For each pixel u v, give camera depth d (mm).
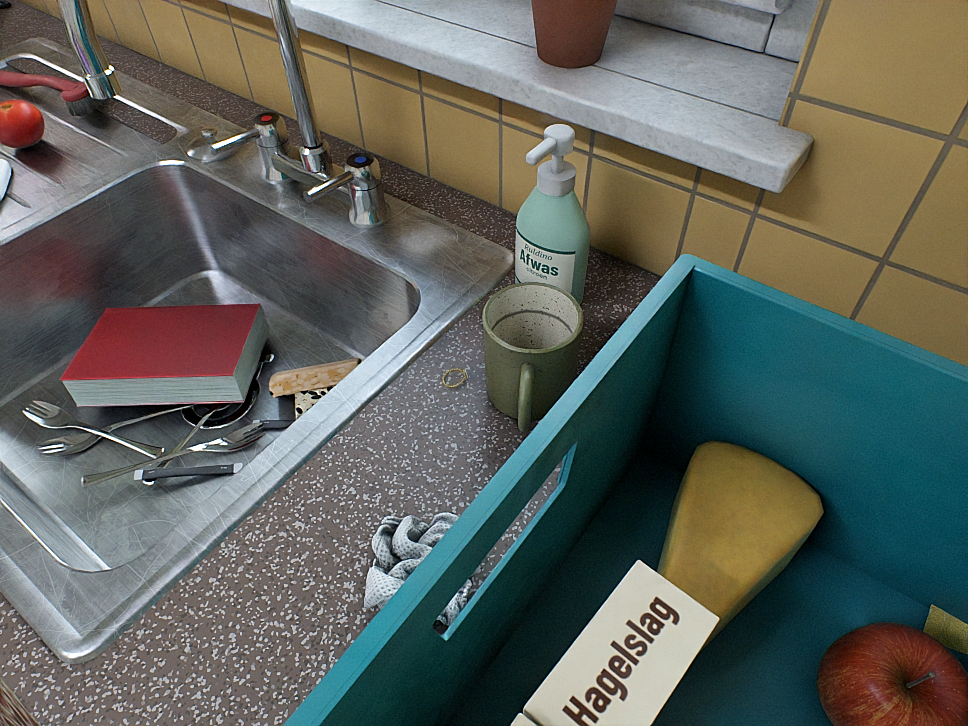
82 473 758
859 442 407
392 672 286
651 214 655
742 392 441
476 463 554
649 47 620
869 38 454
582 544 498
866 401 386
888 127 480
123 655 460
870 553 462
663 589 321
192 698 441
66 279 833
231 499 535
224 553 507
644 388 446
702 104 550
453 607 451
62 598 485
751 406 444
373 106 806
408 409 592
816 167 529
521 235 625
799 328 383
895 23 440
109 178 838
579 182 685
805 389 407
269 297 932
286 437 573
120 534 707
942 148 468
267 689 443
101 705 439
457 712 426
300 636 465
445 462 555
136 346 801
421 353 634
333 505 532
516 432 573
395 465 555
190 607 481
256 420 796
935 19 426
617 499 521
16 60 1068
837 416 405
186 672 451
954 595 438
